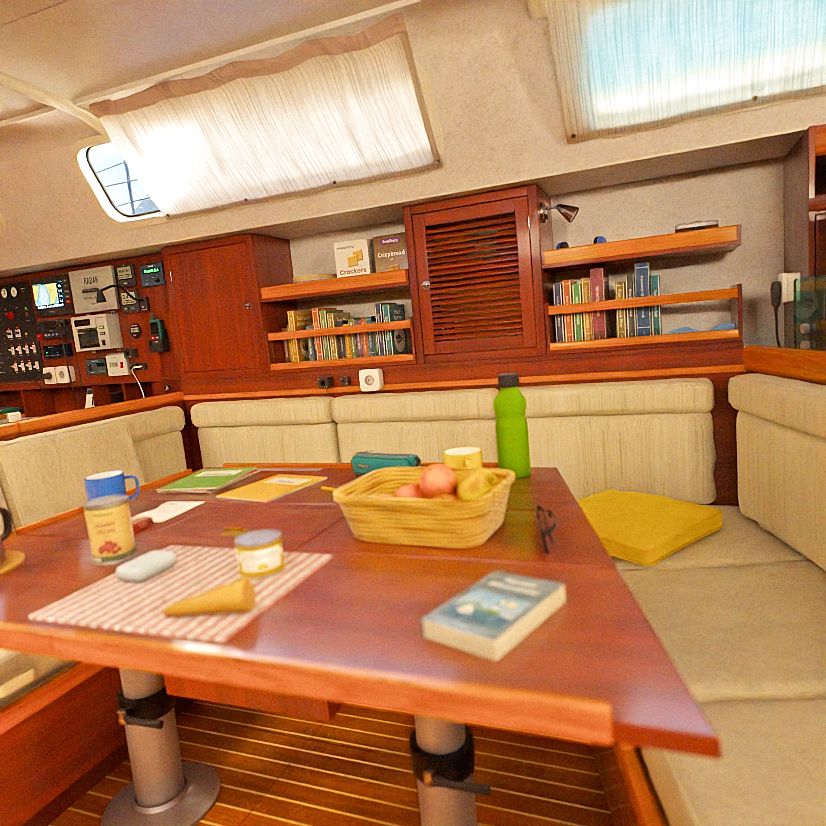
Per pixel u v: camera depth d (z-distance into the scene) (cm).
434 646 74.2
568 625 76.1
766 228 210.1
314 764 163.2
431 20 178.8
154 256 283.6
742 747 92.0
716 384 197.7
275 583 96.3
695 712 58.3
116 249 270.0
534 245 211.4
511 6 172.9
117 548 113.5
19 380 328.8
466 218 218.5
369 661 72.2
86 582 105.8
